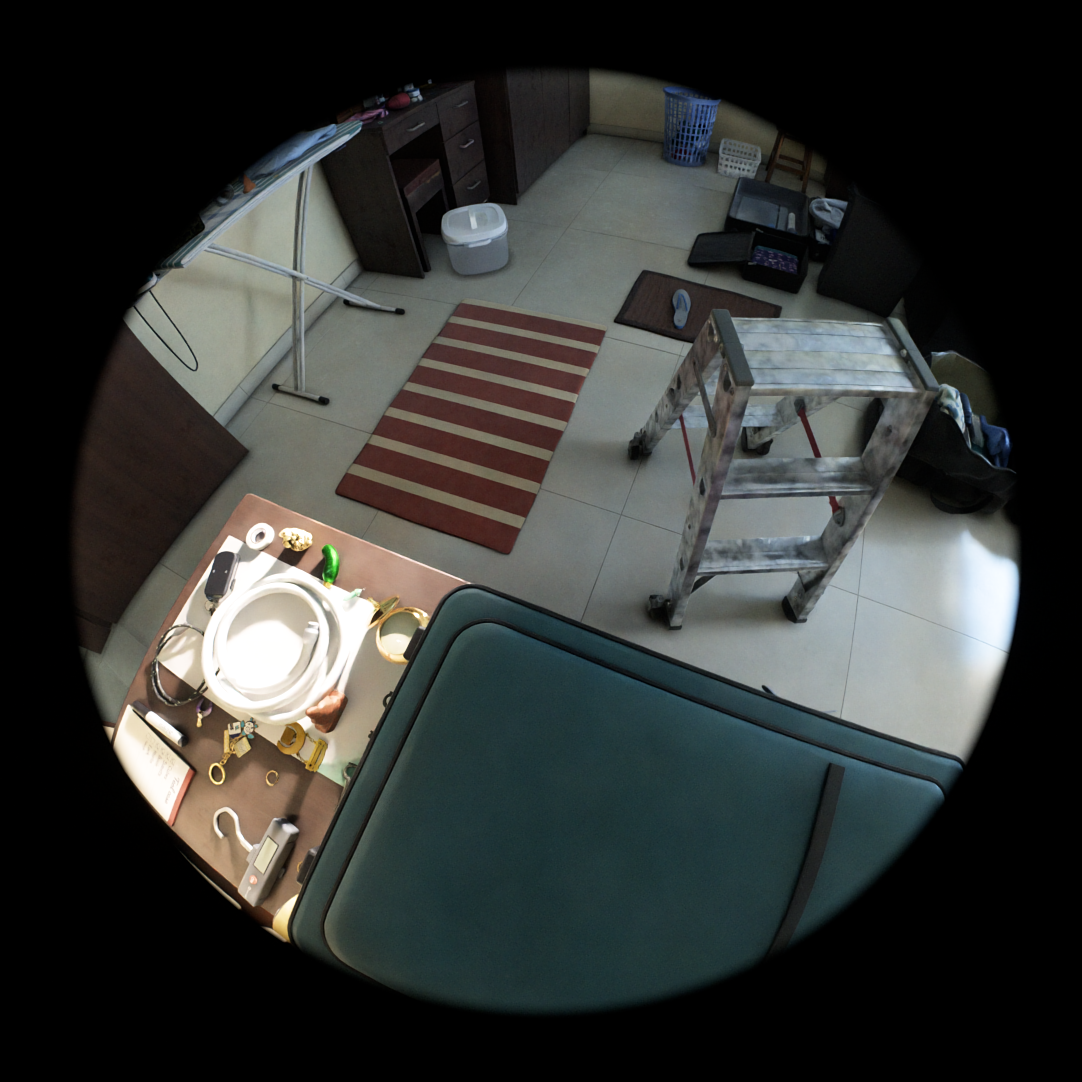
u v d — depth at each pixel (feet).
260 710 1.754
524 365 5.776
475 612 1.200
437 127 5.547
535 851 0.923
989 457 4.146
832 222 6.399
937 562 4.304
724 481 2.757
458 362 5.877
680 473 4.957
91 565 3.957
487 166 7.191
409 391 5.703
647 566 4.502
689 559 3.330
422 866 0.916
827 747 0.986
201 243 3.235
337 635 1.960
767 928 0.806
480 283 6.679
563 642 1.151
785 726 1.026
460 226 6.264
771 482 2.875
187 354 4.823
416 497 4.986
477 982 0.797
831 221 6.413
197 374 5.069
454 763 1.011
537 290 6.510
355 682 1.865
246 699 1.810
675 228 7.144
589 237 7.104
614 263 6.728
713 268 6.584
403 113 4.765
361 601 2.024
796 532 4.564
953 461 3.908
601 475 5.006
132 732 1.770
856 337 2.458
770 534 4.573
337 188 5.669
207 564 2.162
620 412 5.381
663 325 5.979
